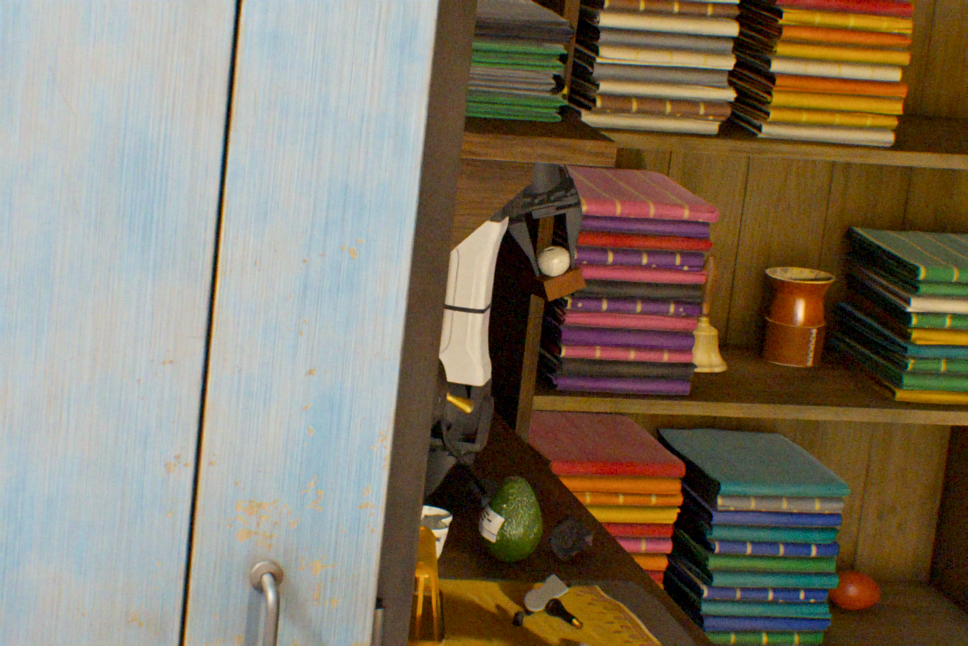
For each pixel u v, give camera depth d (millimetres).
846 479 4290
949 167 3844
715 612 3952
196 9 1559
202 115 1575
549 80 2447
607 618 2940
